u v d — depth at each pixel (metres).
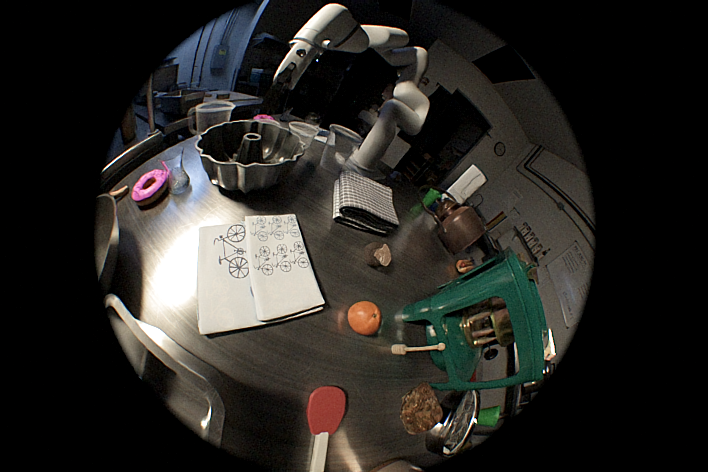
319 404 0.113
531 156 1.100
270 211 0.283
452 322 0.205
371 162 0.554
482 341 0.168
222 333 0.129
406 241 0.443
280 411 0.092
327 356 0.177
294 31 0.928
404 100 0.385
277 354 0.150
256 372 0.119
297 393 0.122
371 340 0.220
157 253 0.117
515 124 1.111
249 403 0.083
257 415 0.074
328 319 0.215
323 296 0.236
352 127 5.299
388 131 0.445
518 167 1.472
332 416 0.104
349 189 0.336
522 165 1.368
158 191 0.138
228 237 0.203
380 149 0.507
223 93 0.421
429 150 6.231
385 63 3.010
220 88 1.718
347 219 0.346
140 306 0.059
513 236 1.372
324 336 0.195
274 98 0.181
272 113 2.086
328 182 0.434
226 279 0.168
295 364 0.151
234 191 0.264
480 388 0.088
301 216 0.313
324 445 0.061
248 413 0.070
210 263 0.164
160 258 0.118
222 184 0.215
